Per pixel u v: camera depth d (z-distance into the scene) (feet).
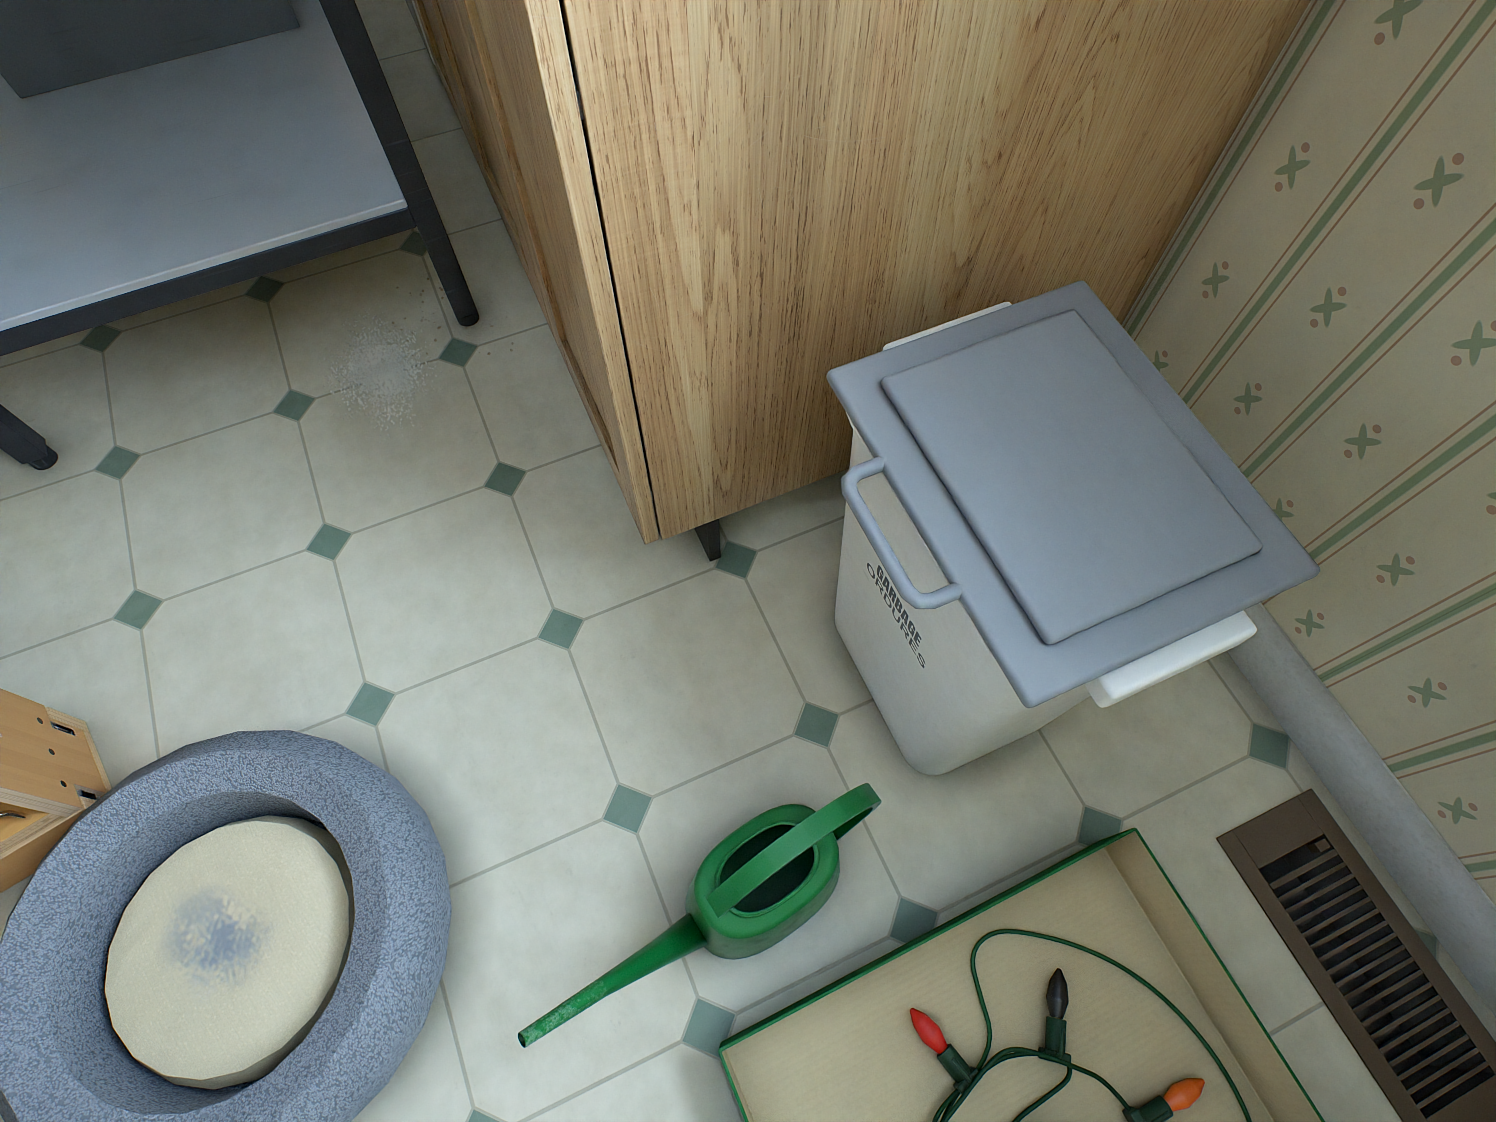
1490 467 2.164
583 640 3.313
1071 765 3.110
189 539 3.497
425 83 4.787
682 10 1.501
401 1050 2.549
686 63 1.588
